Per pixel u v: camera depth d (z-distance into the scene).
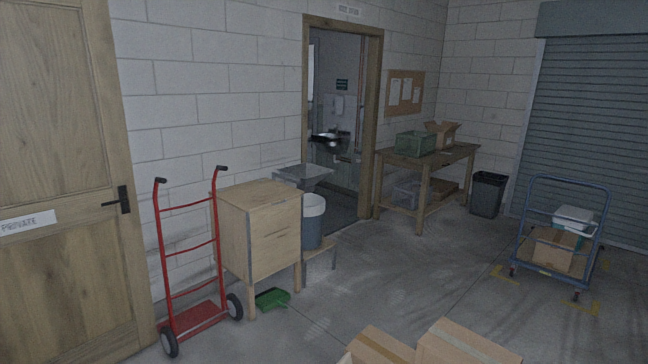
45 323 1.678
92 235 1.749
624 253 3.471
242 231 2.175
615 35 3.226
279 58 2.603
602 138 3.505
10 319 1.567
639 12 2.965
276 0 2.465
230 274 2.738
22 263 1.554
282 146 2.833
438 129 3.925
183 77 2.106
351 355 1.678
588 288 2.870
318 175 2.609
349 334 2.282
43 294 1.644
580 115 3.586
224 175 2.487
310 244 2.789
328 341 2.217
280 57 2.608
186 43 2.072
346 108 4.523
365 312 2.497
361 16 3.169
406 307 2.564
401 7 3.602
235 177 2.561
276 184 2.576
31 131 1.474
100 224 1.766
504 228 3.955
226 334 2.248
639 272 3.135
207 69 2.207
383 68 3.621
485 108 4.272
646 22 2.948
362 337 1.773
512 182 4.163
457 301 2.651
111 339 1.935
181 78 2.098
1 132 1.403
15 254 1.528
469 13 4.176
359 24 3.156
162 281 2.321
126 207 1.830
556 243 2.769
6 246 1.493
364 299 2.639
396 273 2.996
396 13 3.565
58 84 1.508
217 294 2.642
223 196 2.301
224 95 2.337
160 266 2.286
